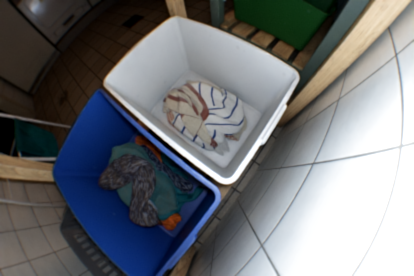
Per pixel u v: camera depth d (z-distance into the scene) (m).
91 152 0.404
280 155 0.435
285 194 0.240
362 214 0.078
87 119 0.336
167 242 0.443
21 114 0.546
